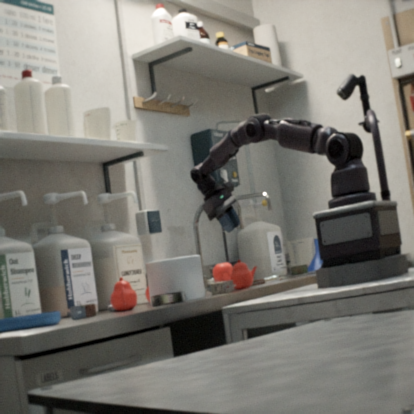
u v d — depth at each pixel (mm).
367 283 1636
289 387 462
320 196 3452
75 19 2506
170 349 1689
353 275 1720
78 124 2441
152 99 2794
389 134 3245
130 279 2237
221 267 2351
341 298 1581
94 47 2571
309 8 3472
